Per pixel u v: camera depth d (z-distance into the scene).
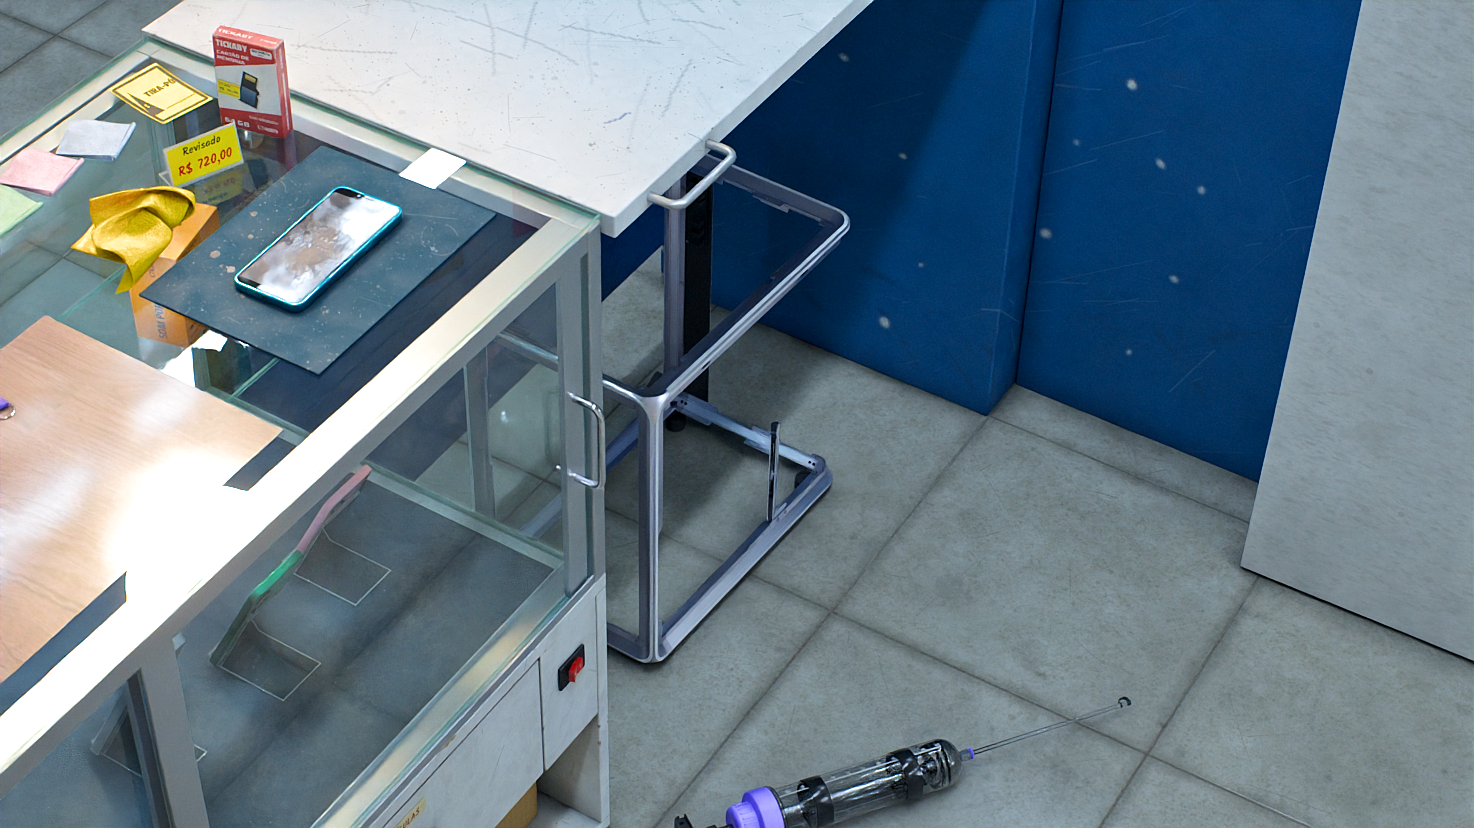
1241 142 3.041
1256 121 3.010
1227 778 2.943
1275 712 3.025
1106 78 3.099
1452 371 2.851
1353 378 2.935
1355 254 2.832
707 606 3.109
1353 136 2.742
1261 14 2.919
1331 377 2.953
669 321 3.311
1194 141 3.079
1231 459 3.344
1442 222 2.742
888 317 3.427
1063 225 3.274
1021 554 3.228
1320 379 2.963
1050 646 3.104
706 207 3.156
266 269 2.098
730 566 3.140
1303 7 2.881
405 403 2.009
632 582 3.173
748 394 3.457
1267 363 3.216
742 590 3.167
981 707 3.024
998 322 3.322
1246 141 3.036
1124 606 3.160
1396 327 2.859
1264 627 3.136
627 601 3.148
